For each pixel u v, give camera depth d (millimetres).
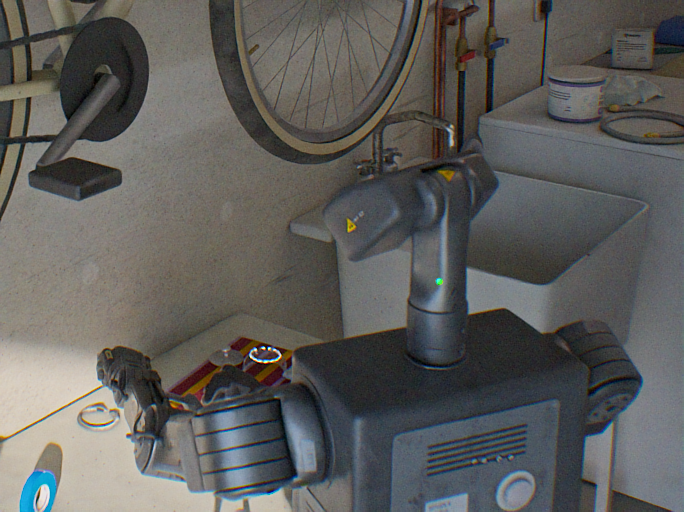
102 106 1545
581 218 2730
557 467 1217
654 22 4270
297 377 1264
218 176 2416
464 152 1241
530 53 3478
